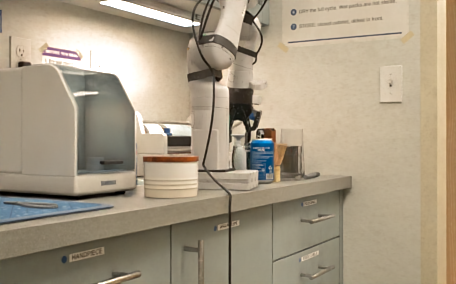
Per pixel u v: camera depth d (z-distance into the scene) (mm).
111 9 1872
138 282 1106
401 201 1921
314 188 1732
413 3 1903
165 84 2196
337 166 2027
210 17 1997
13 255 831
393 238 1934
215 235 1332
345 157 2014
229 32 1484
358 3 1991
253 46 1761
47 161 1242
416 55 1898
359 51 1990
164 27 2177
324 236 1874
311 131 2074
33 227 861
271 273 1564
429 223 1877
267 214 1545
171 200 1211
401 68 1918
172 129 1986
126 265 1077
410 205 1907
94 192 1250
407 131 1912
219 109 1478
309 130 2078
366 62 1978
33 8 1677
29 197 1273
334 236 1947
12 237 830
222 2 1506
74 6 1810
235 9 1506
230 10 1497
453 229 3024
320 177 1912
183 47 2293
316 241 1820
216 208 1280
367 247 1976
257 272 1499
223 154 1485
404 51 1917
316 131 2065
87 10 1857
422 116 1888
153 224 1096
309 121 2078
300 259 1718
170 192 1252
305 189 1677
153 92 2136
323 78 2053
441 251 1915
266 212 1541
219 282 1346
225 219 1368
